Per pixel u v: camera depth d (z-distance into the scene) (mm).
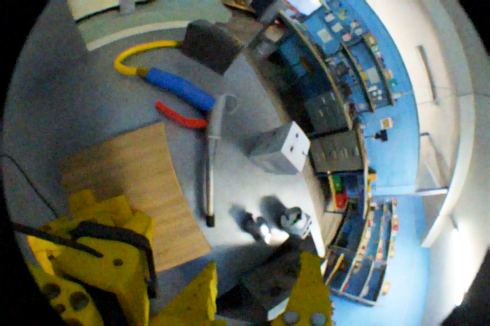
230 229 149
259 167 189
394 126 908
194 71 147
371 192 1508
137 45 87
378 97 905
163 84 107
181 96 124
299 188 240
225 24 1249
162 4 76
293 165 135
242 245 153
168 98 125
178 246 98
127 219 56
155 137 106
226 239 142
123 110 87
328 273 1638
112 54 61
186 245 104
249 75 207
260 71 1464
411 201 1381
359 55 872
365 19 482
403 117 748
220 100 143
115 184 70
